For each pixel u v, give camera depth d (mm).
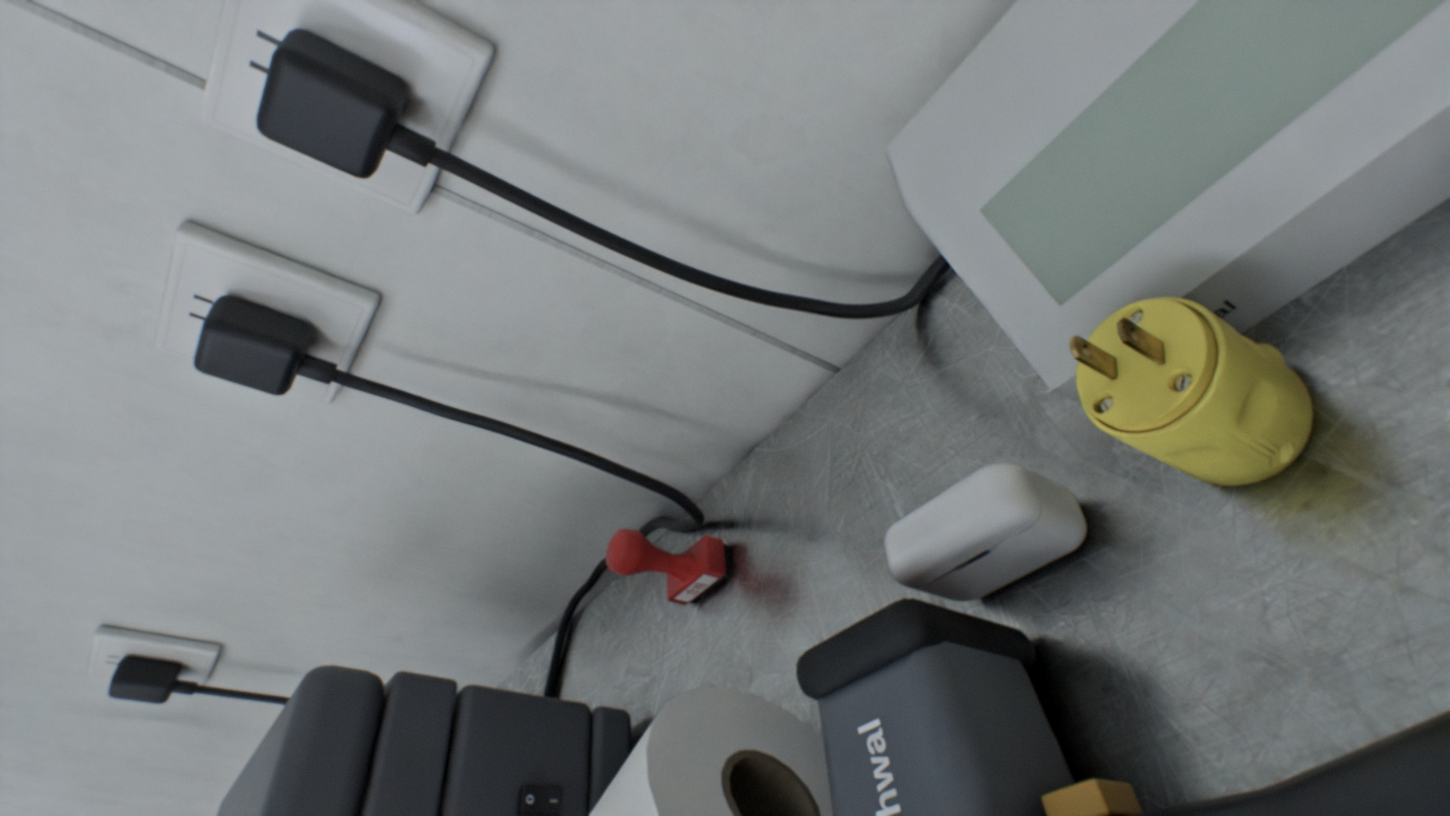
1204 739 203
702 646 419
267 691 698
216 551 525
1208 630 211
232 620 597
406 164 311
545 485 493
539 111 308
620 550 404
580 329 396
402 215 339
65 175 314
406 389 420
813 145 327
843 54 299
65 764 797
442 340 395
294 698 363
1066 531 240
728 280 347
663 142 322
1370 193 196
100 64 283
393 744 365
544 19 282
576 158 324
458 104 294
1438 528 178
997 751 203
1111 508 248
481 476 482
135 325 375
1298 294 221
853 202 350
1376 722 176
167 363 394
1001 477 237
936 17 291
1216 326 188
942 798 195
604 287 377
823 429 394
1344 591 189
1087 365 198
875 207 353
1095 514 252
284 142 275
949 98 267
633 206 344
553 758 404
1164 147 215
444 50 278
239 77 280
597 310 388
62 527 493
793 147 327
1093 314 234
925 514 254
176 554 524
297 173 321
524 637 650
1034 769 209
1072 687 238
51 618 576
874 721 218
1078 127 229
